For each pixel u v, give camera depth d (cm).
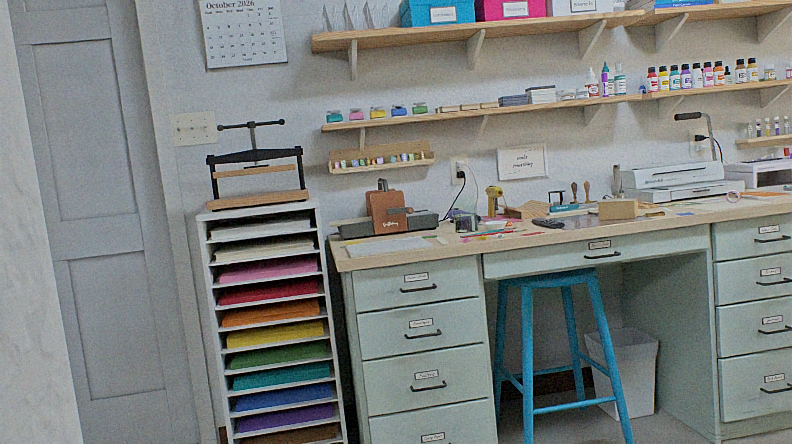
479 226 205.3
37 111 212.8
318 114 221.7
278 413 202.8
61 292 219.8
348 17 205.8
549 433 212.6
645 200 217.8
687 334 201.6
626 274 236.7
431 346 174.0
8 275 13.0
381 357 174.1
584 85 235.9
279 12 214.1
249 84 217.1
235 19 212.1
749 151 249.3
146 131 218.8
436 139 229.2
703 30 241.1
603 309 192.3
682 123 243.6
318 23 218.6
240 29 212.7
